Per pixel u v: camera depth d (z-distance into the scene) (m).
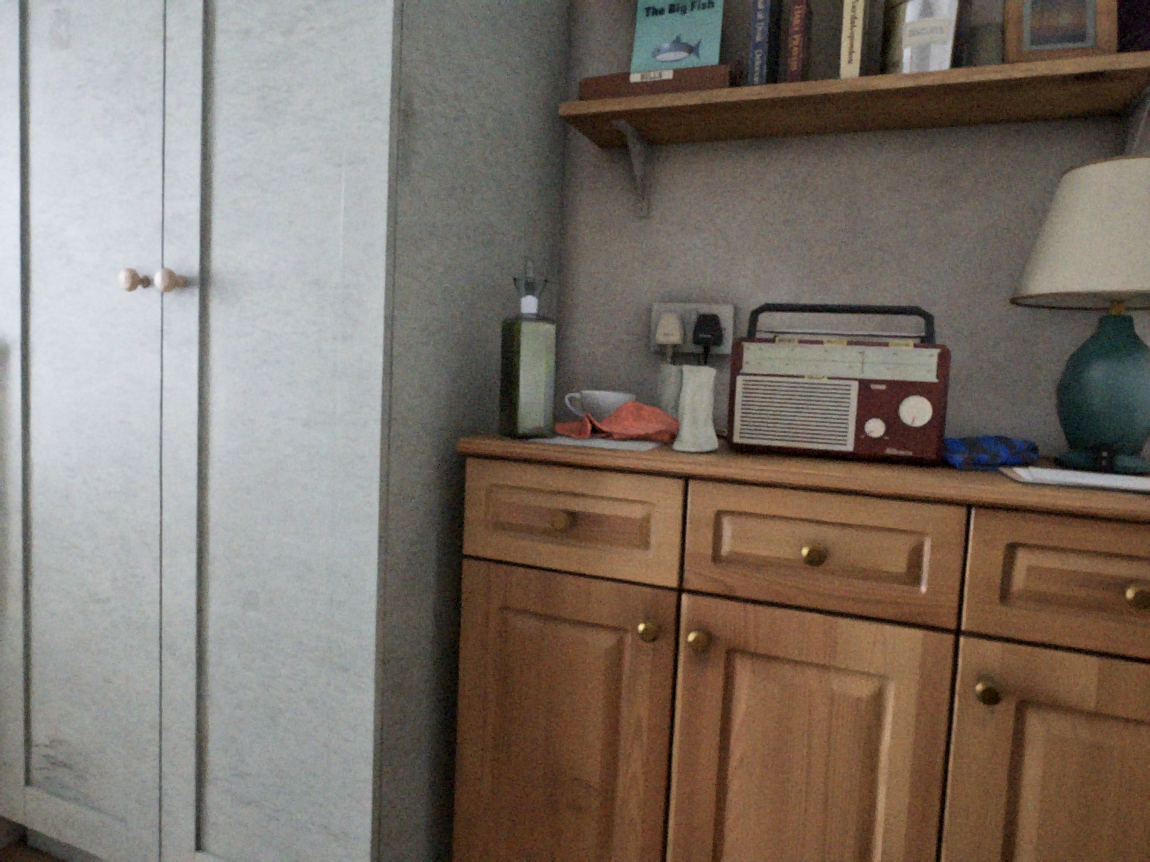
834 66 1.261
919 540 0.850
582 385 1.456
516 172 1.256
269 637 1.061
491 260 1.198
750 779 0.929
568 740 1.019
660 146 1.378
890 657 0.862
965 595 0.831
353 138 0.959
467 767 1.080
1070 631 0.794
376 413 0.965
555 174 1.401
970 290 1.201
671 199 1.375
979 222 1.192
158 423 1.111
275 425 1.038
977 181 1.190
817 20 1.268
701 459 0.933
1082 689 0.792
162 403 1.110
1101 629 0.783
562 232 1.457
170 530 1.112
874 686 0.874
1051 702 0.803
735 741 0.937
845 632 0.879
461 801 1.087
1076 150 1.139
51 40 1.171
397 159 0.958
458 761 1.086
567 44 1.411
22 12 1.190
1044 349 1.167
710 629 0.939
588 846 1.015
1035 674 0.807
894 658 0.860
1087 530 0.784
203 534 1.099
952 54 1.065
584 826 1.016
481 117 1.139
